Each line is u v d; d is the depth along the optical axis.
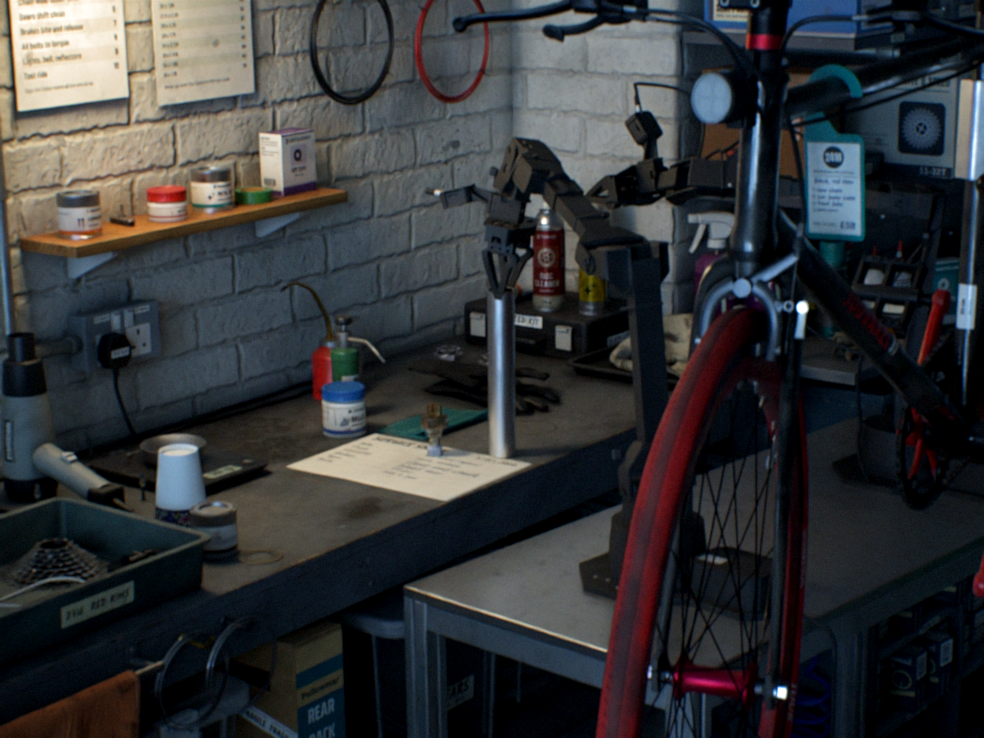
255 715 2.685
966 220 2.285
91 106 3.001
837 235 1.959
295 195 3.264
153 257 3.144
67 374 3.037
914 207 2.995
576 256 2.697
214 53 3.172
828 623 2.586
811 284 1.926
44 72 2.908
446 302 3.749
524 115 3.816
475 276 3.809
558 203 2.795
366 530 2.686
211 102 3.197
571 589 2.666
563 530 2.900
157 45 3.074
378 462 2.985
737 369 1.770
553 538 2.867
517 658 2.570
